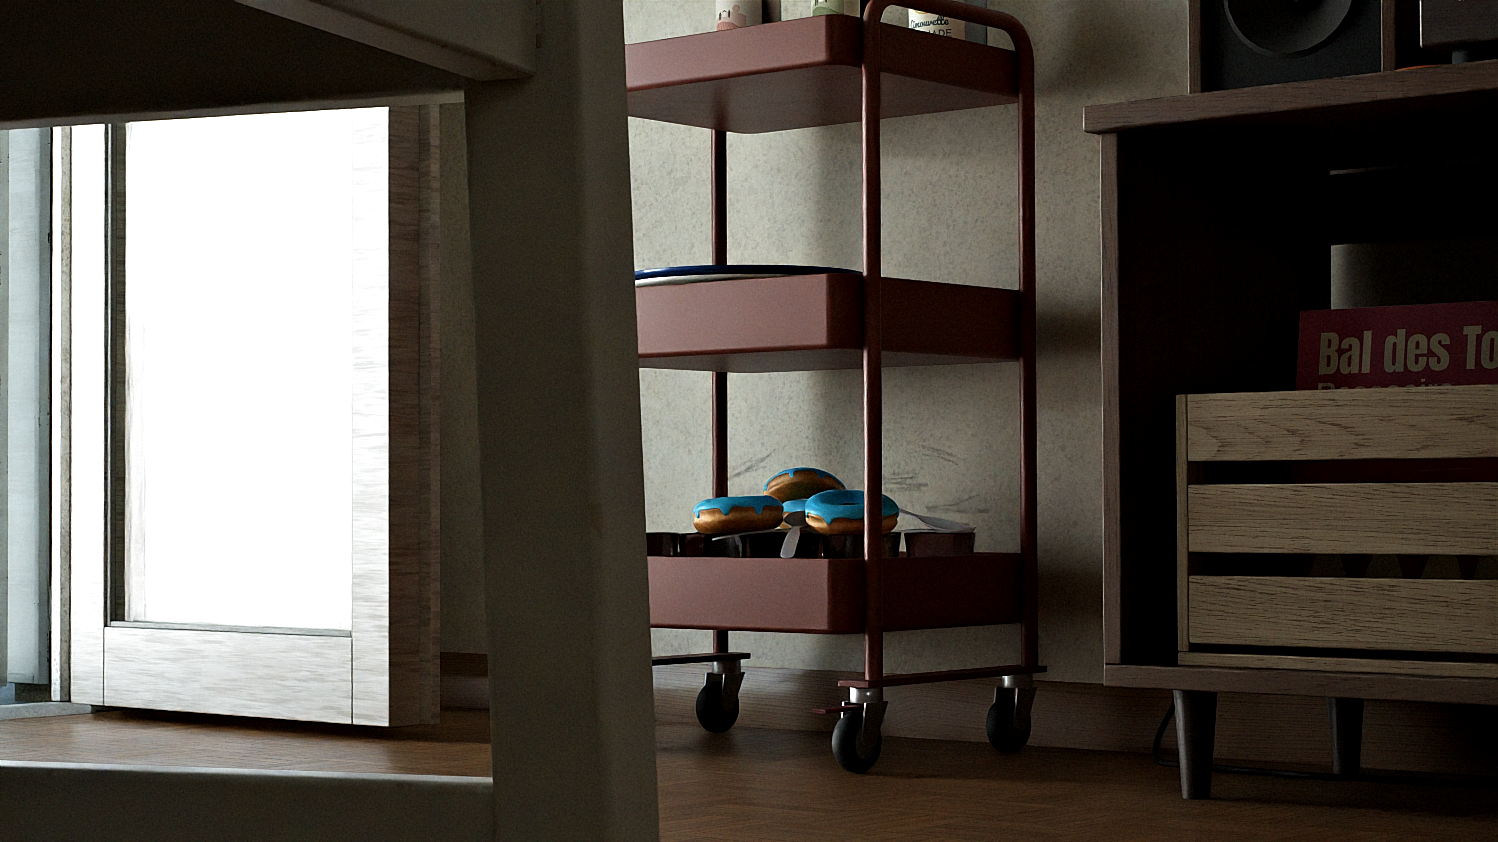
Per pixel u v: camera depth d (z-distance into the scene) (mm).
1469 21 2200
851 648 3129
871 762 2664
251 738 3077
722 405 3151
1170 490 2480
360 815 717
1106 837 2147
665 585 2793
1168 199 2488
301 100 728
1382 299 2703
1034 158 2884
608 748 685
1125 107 2406
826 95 2877
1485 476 2407
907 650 3077
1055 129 2959
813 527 2776
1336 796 2435
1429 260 2671
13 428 3656
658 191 3336
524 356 694
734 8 3061
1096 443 2918
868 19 2677
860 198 3132
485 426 697
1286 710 2751
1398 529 2266
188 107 740
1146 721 2857
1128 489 2426
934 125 3065
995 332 2853
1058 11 2959
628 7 3374
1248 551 2358
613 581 692
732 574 2734
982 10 2817
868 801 2410
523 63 685
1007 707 2844
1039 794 2461
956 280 3042
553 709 689
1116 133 2426
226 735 3117
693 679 3269
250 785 729
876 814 2310
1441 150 2571
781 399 3203
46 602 3597
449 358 3571
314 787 722
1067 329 2944
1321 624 2311
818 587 2662
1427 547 2249
